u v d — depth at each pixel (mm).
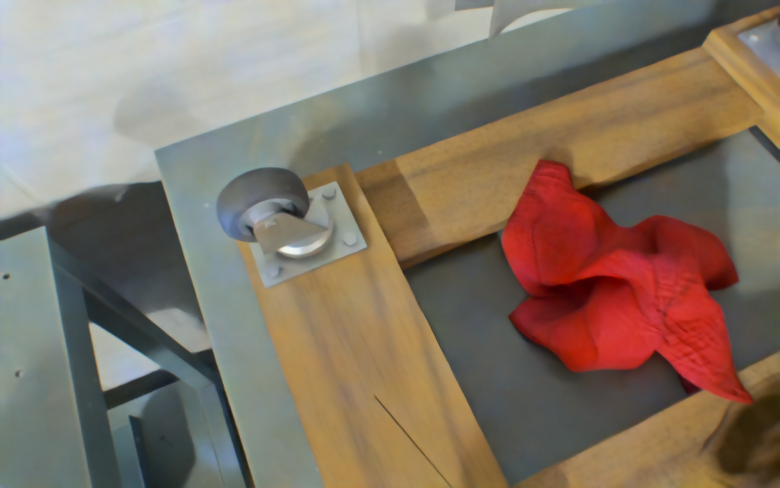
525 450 475
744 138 625
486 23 675
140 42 502
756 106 607
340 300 482
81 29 468
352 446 428
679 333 474
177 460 1018
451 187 560
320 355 460
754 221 576
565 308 530
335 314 476
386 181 564
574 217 538
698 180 599
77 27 465
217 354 514
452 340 520
